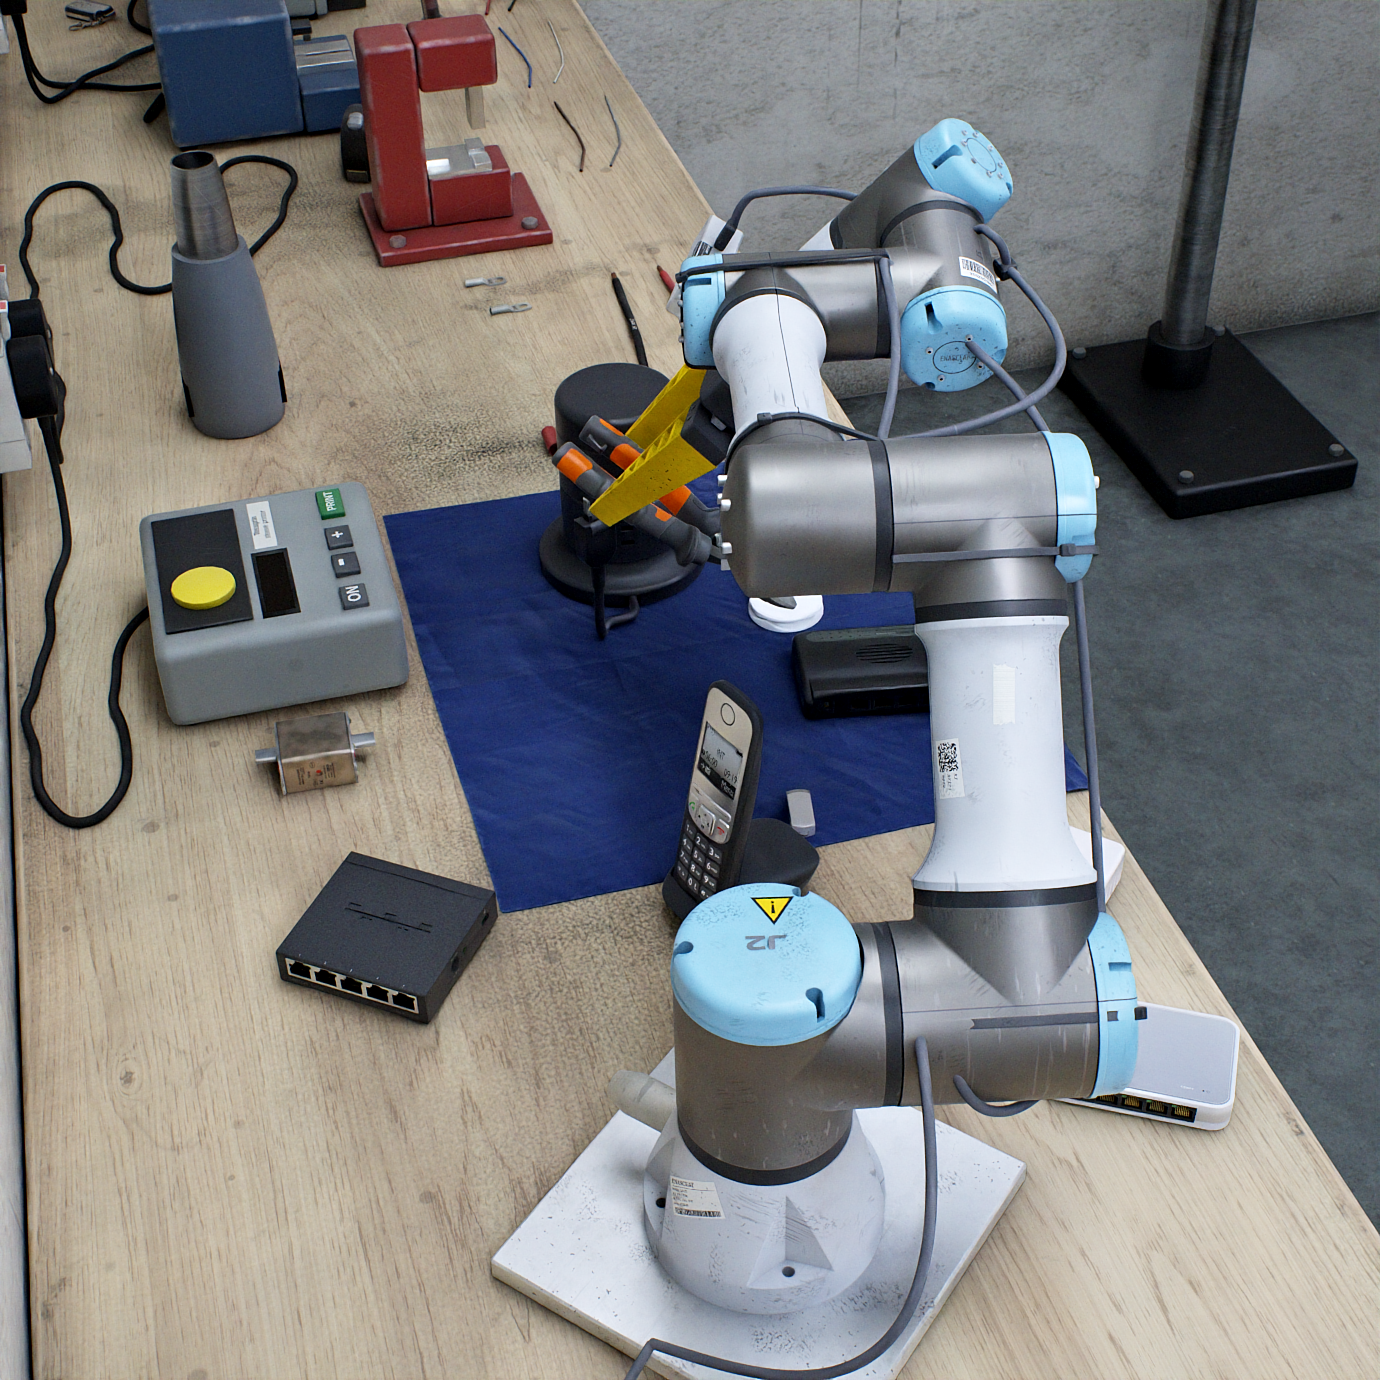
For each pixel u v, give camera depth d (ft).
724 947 3.139
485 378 5.889
